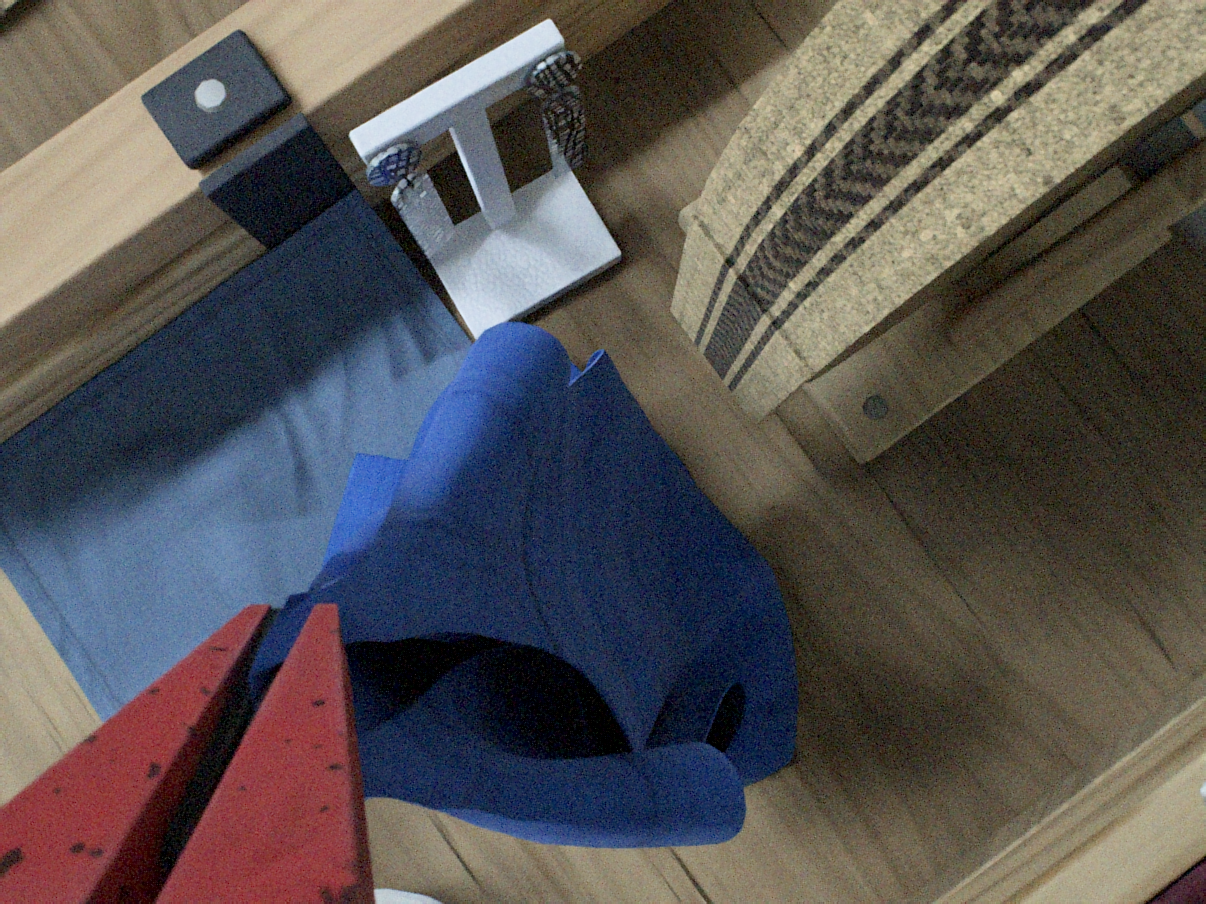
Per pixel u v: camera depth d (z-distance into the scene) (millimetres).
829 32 175
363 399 376
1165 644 363
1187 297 376
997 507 369
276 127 306
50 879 66
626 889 358
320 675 90
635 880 359
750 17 389
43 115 390
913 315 362
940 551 368
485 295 372
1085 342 375
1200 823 309
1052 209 309
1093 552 367
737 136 202
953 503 370
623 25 378
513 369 166
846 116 179
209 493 373
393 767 121
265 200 322
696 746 171
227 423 376
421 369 376
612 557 263
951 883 343
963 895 331
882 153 177
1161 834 309
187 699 87
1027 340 361
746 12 389
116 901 69
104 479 374
